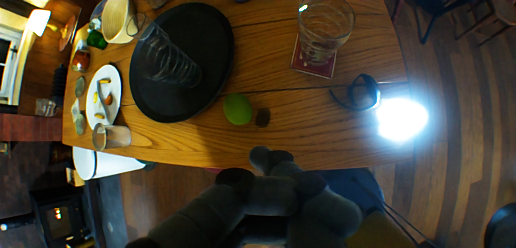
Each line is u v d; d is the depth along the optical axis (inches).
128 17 18.90
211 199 2.97
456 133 22.15
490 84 15.57
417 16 28.41
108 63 23.73
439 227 20.09
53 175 64.35
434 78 26.42
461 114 21.67
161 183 52.44
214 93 15.75
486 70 16.40
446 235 18.05
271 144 14.13
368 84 10.68
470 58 19.88
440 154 24.11
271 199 3.20
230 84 15.98
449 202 20.20
